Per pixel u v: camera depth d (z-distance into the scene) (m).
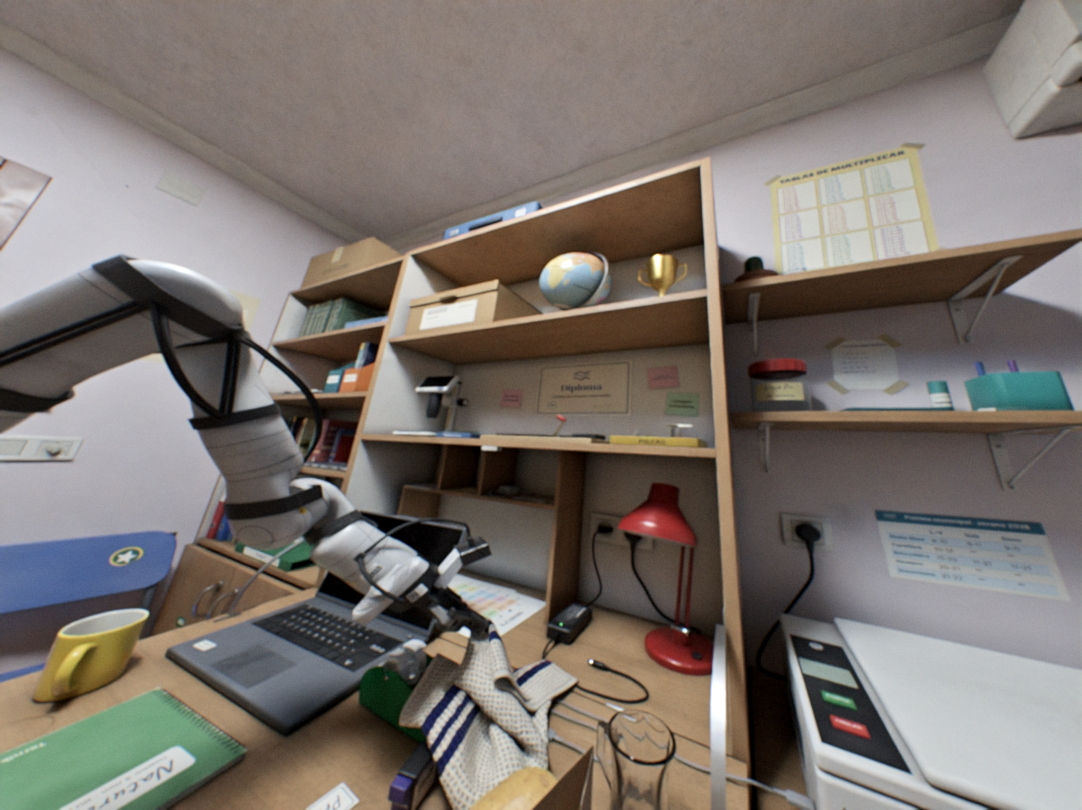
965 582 0.575
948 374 0.667
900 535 0.626
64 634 0.456
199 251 1.221
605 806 0.342
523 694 0.458
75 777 0.336
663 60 0.894
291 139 1.191
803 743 0.400
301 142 1.201
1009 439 0.604
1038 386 0.535
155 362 1.111
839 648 0.510
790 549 0.690
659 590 0.741
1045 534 0.553
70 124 0.994
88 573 0.902
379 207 1.516
